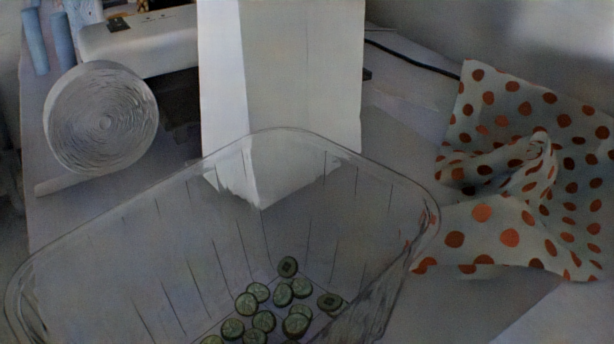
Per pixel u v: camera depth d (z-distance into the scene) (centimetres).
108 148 40.1
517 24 54.6
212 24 32.7
